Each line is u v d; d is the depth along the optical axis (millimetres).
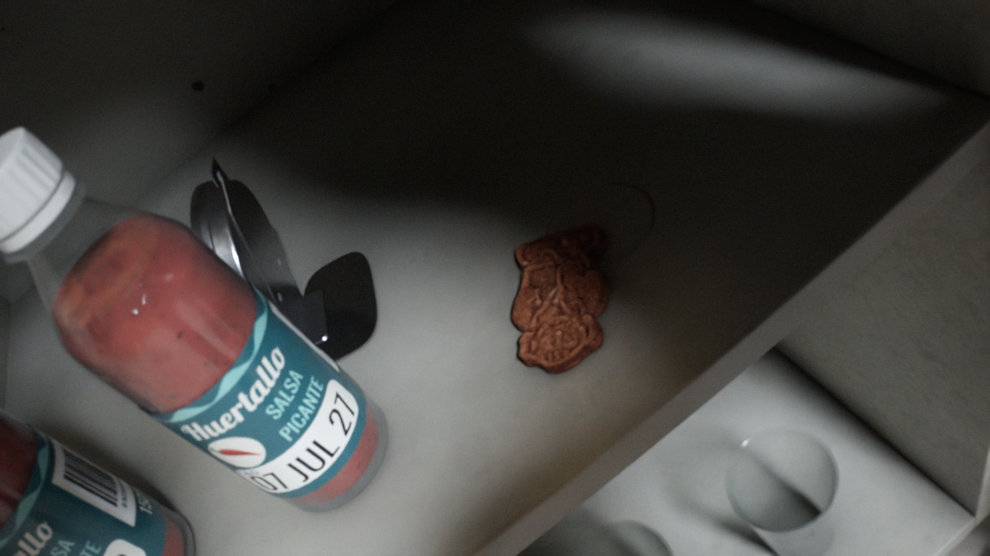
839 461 561
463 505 235
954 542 494
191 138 486
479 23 430
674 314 246
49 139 441
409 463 254
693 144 292
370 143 397
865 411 555
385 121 405
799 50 300
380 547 237
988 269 307
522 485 230
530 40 394
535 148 333
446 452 250
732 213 262
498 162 338
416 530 236
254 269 277
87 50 426
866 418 563
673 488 608
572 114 338
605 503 626
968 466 450
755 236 252
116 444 331
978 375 370
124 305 180
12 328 457
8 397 404
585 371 247
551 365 247
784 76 294
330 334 312
